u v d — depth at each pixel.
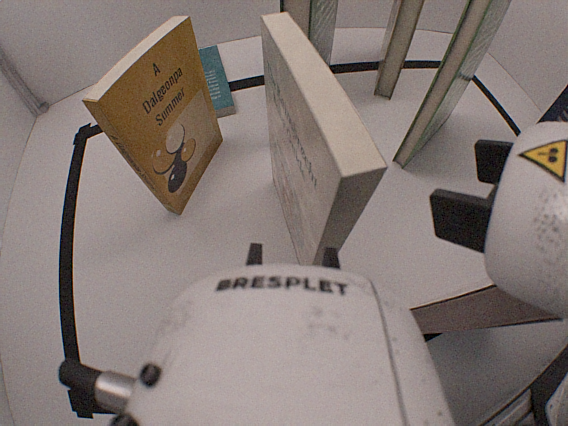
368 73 0.415
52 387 0.189
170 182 0.254
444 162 0.334
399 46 0.300
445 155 0.340
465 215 0.073
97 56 0.373
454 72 0.189
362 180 0.092
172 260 0.271
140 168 0.208
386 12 0.468
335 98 0.102
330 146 0.091
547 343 0.217
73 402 0.187
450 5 0.453
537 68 0.384
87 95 0.138
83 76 0.394
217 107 0.347
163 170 0.236
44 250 0.267
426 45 0.483
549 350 0.212
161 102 0.199
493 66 0.479
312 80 0.107
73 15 0.277
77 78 0.390
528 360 0.211
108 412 0.190
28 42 0.262
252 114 0.364
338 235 0.143
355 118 0.097
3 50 0.235
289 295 0.053
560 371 0.161
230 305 0.051
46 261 0.261
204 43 0.447
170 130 0.226
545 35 0.319
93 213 0.294
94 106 0.139
